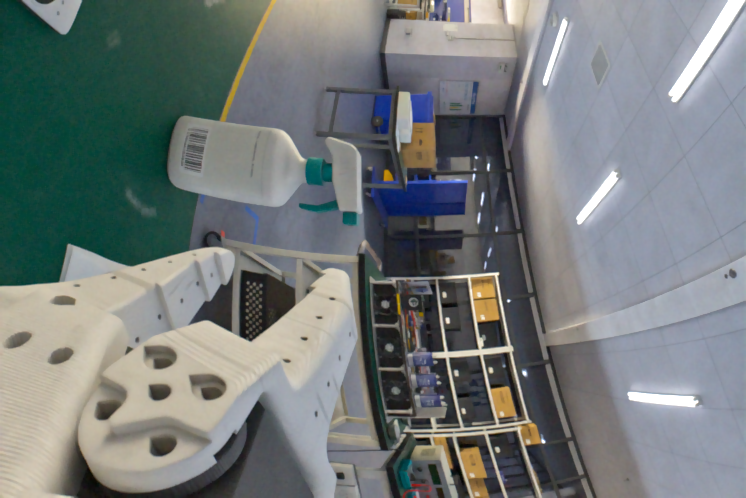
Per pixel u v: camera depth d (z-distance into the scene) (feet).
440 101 25.223
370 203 15.726
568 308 13.482
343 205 1.016
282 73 6.834
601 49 12.212
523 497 9.480
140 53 0.688
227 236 3.531
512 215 24.787
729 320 5.521
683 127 7.889
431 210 18.575
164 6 0.838
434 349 16.692
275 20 6.482
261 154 0.959
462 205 18.821
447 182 16.456
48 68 0.264
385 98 19.195
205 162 0.834
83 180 0.313
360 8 15.196
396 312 3.572
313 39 9.039
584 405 10.892
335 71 11.311
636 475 6.240
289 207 6.320
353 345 0.188
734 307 5.509
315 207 0.982
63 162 0.259
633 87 10.111
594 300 11.188
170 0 0.877
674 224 7.725
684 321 6.714
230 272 0.205
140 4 0.694
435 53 22.372
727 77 6.770
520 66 23.529
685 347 6.443
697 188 7.183
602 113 11.837
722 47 6.975
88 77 0.417
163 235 0.602
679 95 8.018
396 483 1.440
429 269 22.347
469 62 23.429
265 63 5.972
